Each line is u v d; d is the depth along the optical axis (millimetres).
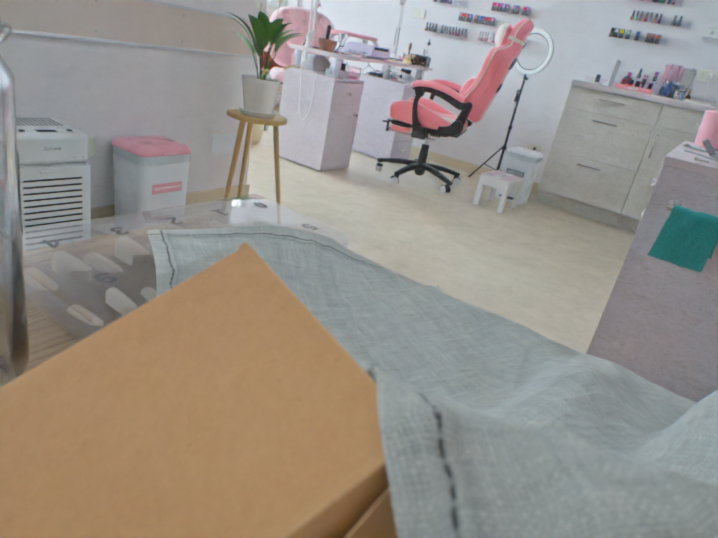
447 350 286
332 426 73
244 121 2312
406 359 270
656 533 58
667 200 1595
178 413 83
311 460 70
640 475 64
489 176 3579
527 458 66
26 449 87
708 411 189
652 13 3692
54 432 88
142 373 93
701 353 1637
